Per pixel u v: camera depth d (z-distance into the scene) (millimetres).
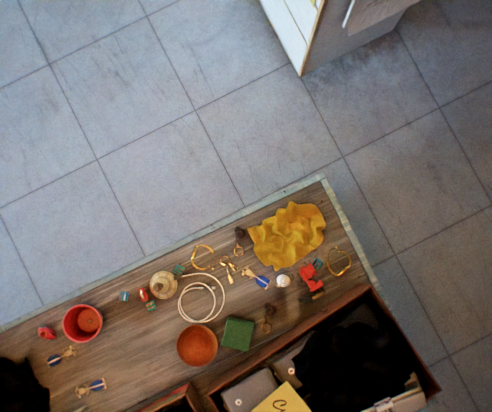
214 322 1861
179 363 1850
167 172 2565
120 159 2570
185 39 2616
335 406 1625
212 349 1830
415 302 2518
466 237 2542
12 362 1826
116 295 1868
